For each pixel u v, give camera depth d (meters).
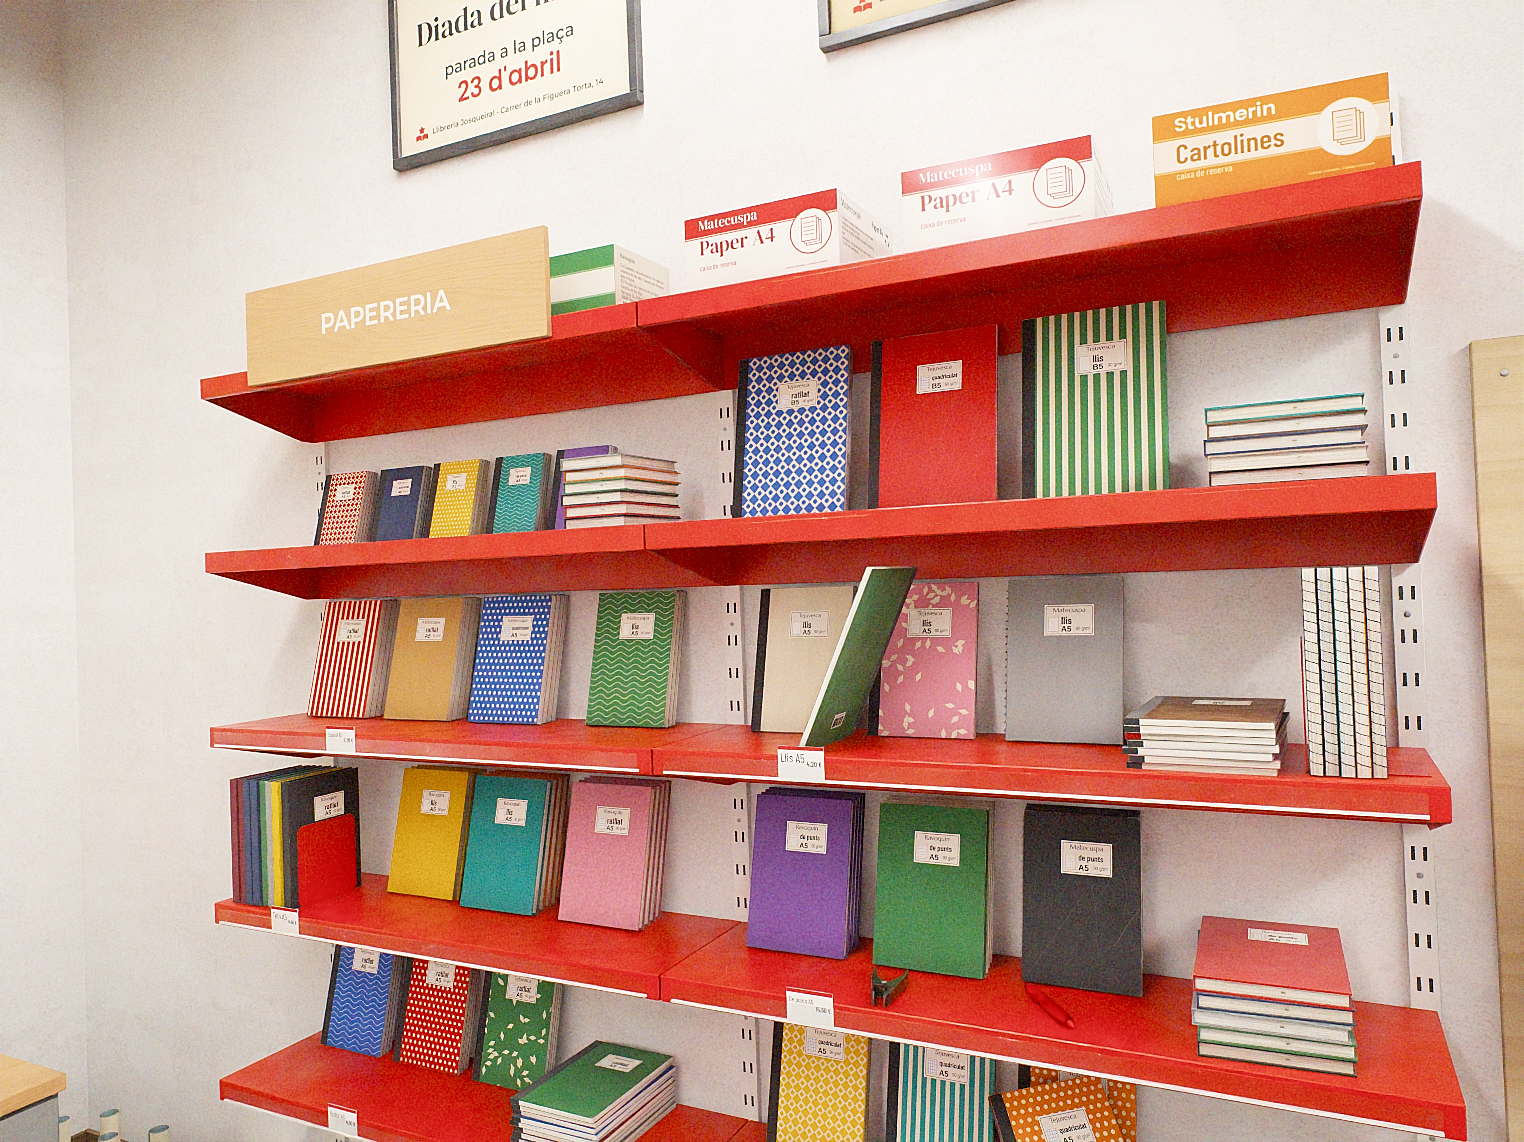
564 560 1.773
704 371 1.581
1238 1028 1.107
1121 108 1.384
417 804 1.856
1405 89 1.240
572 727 1.658
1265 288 1.294
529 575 1.807
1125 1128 1.339
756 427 1.551
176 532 2.254
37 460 2.356
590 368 1.749
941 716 1.417
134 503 2.319
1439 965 1.226
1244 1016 1.104
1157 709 1.216
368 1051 1.889
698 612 1.674
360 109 2.007
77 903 2.394
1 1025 2.247
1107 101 1.392
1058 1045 1.176
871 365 1.482
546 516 1.809
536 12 1.802
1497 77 1.200
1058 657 1.359
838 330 1.549
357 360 1.646
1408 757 1.166
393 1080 1.790
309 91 2.069
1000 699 1.457
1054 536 1.409
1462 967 1.216
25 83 2.365
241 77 2.159
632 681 1.644
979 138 1.469
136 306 2.315
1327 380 1.277
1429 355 1.230
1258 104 1.098
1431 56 1.228
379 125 1.985
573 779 1.784
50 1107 1.709
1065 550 1.402
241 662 2.161
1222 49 1.329
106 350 2.363
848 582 1.558
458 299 1.553
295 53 2.087
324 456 2.035
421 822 1.843
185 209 2.239
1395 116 1.234
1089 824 1.349
